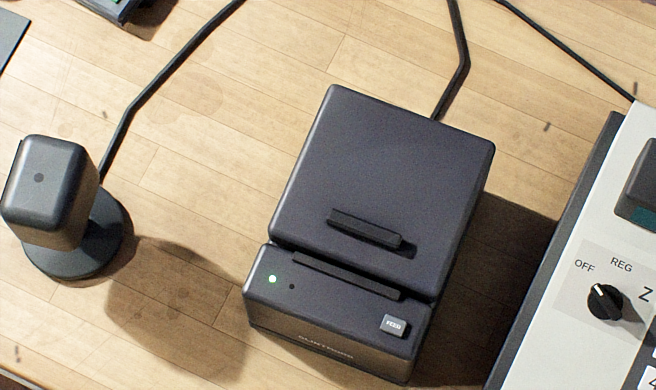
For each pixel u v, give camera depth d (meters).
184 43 1.281
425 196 1.104
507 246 1.221
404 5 1.291
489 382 1.085
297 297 1.086
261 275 1.092
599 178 1.053
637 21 1.284
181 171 1.244
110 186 1.240
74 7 1.292
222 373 1.189
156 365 1.192
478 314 1.203
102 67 1.274
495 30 1.282
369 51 1.277
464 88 1.266
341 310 1.083
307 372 1.189
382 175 1.110
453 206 1.101
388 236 1.082
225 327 1.201
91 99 1.265
